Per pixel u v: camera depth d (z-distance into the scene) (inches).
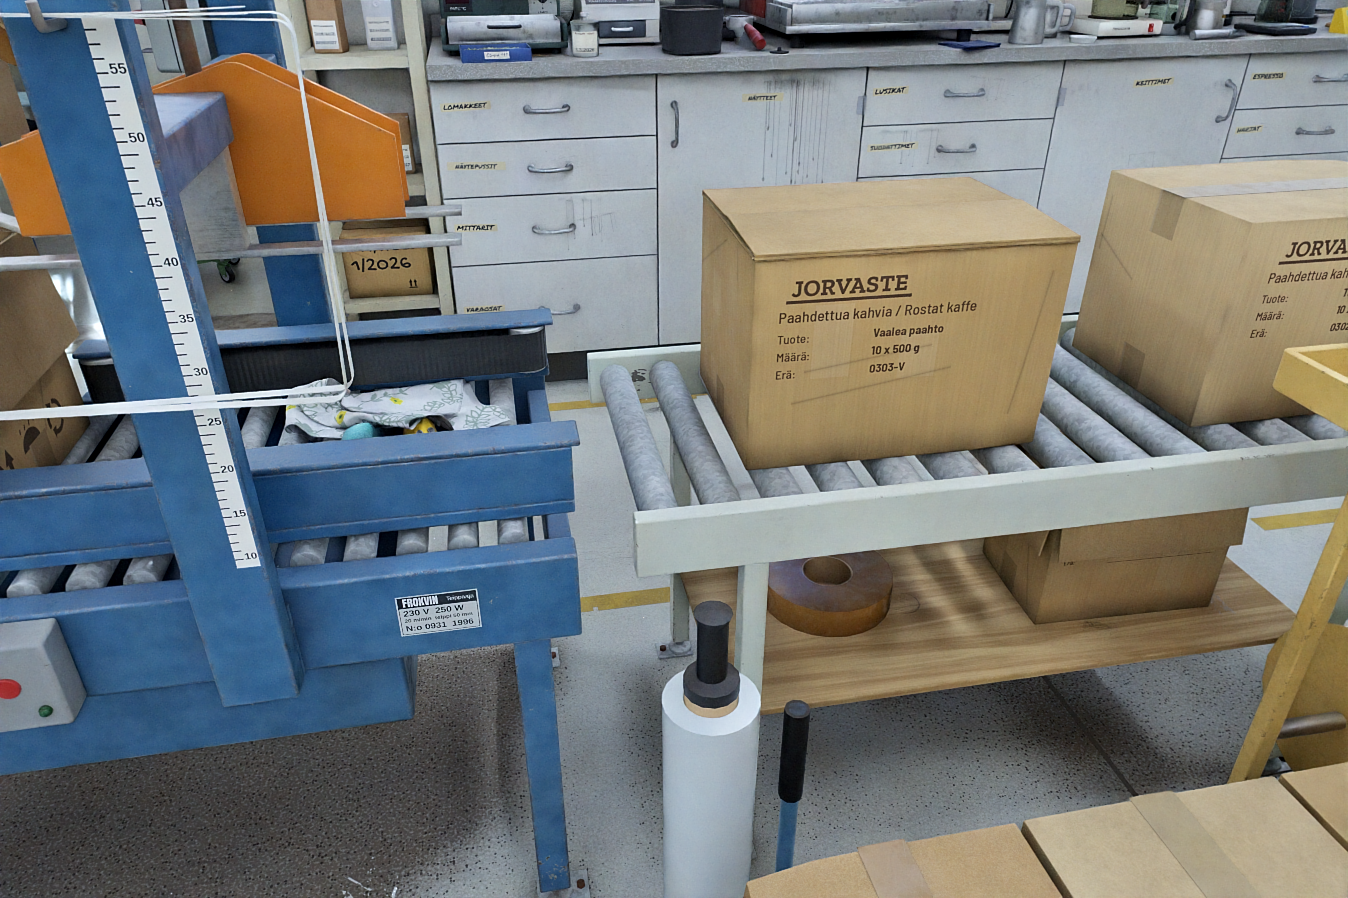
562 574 42.39
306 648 41.80
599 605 76.78
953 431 48.57
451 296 116.41
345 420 50.46
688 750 38.36
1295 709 52.42
